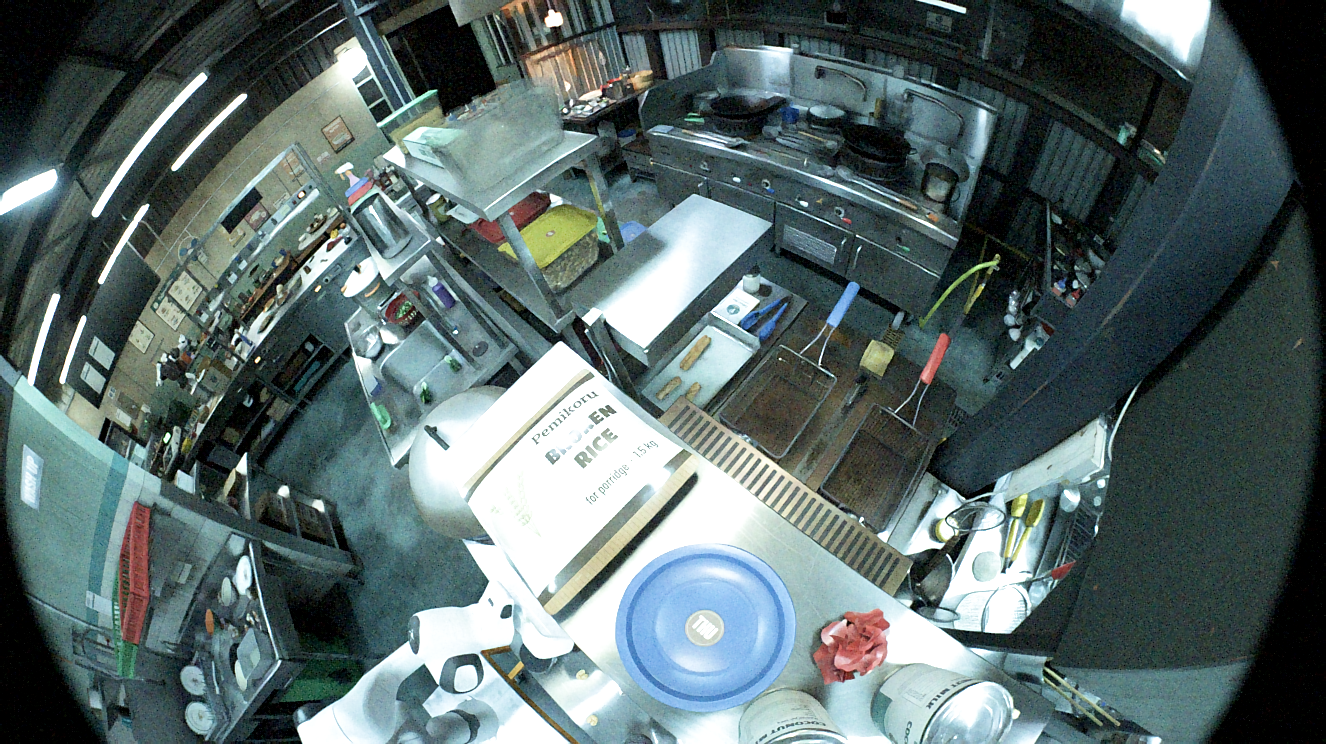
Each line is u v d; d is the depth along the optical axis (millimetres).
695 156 2362
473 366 1365
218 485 2000
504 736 746
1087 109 1542
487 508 325
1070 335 391
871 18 2821
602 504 306
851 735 189
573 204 1925
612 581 311
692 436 766
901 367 1042
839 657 219
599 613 296
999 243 1959
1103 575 199
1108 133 1472
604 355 757
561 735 748
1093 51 1024
